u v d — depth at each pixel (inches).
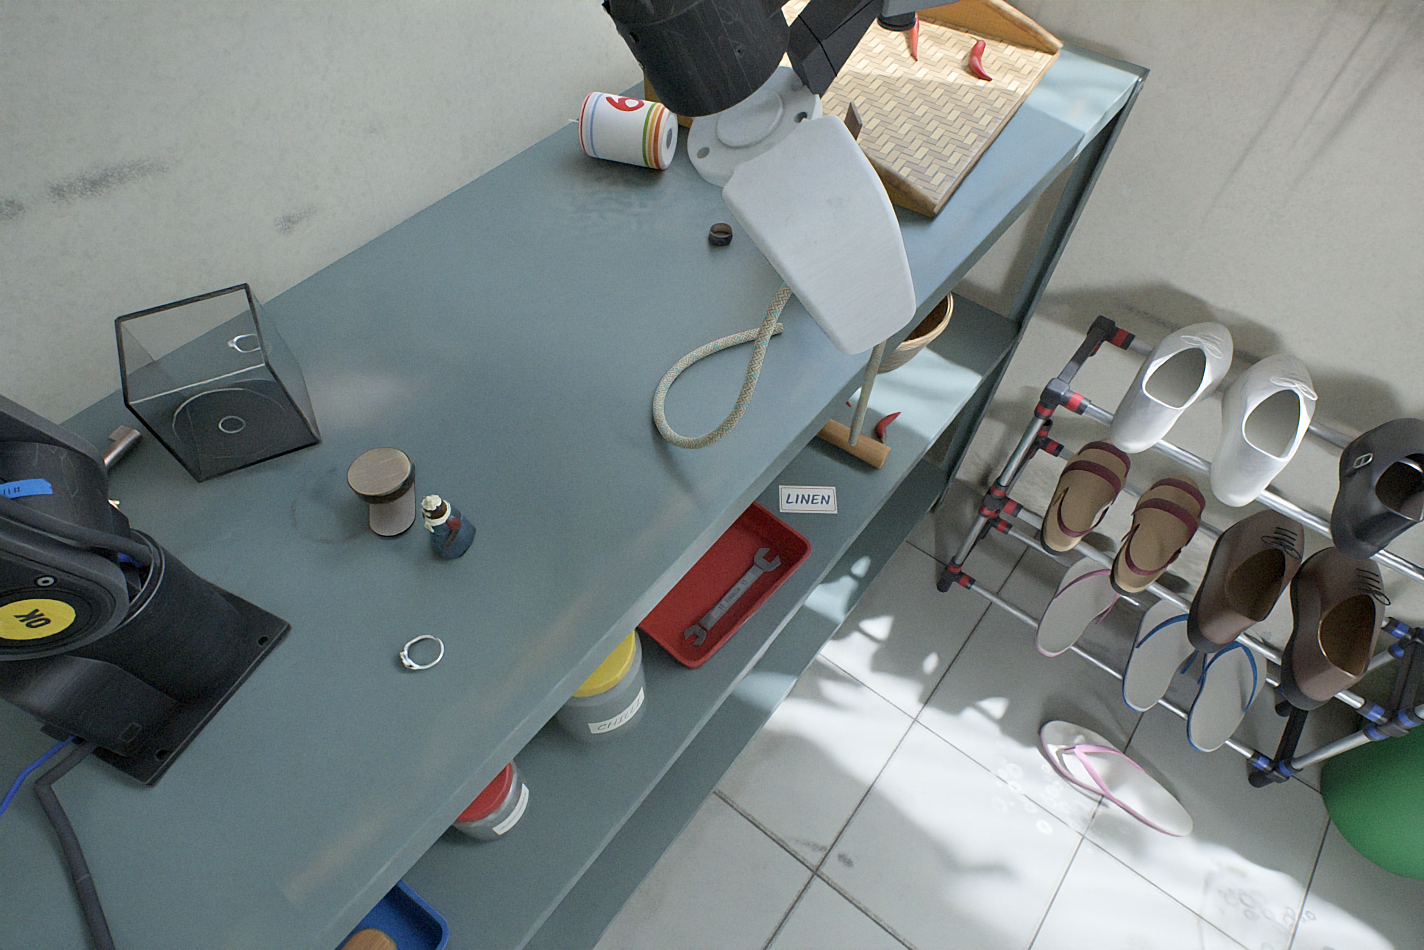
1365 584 38.81
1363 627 40.61
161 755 15.42
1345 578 39.62
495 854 28.03
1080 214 38.11
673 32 10.71
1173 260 39.73
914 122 29.20
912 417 40.33
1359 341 36.91
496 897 27.24
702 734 45.68
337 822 14.94
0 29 16.09
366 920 26.67
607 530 18.84
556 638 17.21
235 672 16.26
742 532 35.97
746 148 13.23
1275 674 52.95
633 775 29.73
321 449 19.98
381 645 17.00
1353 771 45.91
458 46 24.61
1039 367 49.33
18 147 17.33
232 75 19.96
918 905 44.35
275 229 23.04
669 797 43.62
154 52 18.39
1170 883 45.36
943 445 59.76
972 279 48.02
